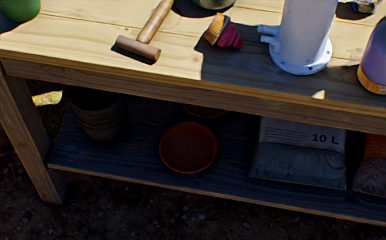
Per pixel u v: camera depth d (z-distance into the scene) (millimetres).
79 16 1295
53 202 1988
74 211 1988
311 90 1192
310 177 1673
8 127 1598
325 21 1108
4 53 1262
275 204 1691
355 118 1277
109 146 1786
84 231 1951
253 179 1727
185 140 1791
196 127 1804
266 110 1316
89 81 1355
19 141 1655
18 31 1273
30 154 1712
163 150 1765
